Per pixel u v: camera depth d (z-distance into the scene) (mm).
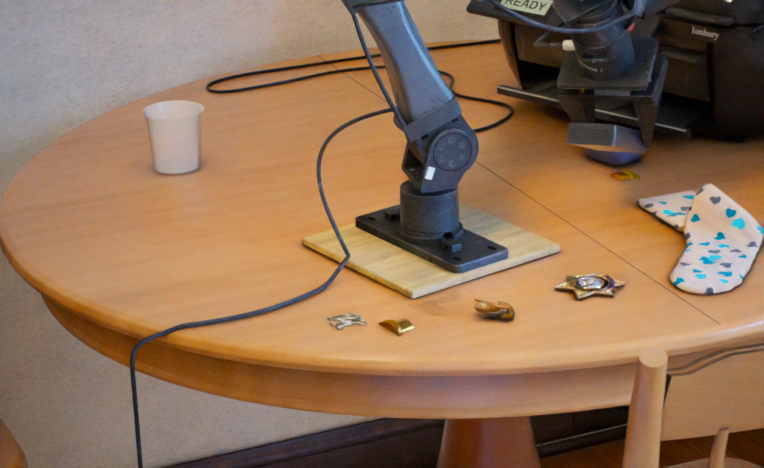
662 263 2353
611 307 2248
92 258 2419
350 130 2799
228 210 2545
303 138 2775
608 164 2649
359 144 2747
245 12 3081
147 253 2428
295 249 2425
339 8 3138
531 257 2367
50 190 2627
